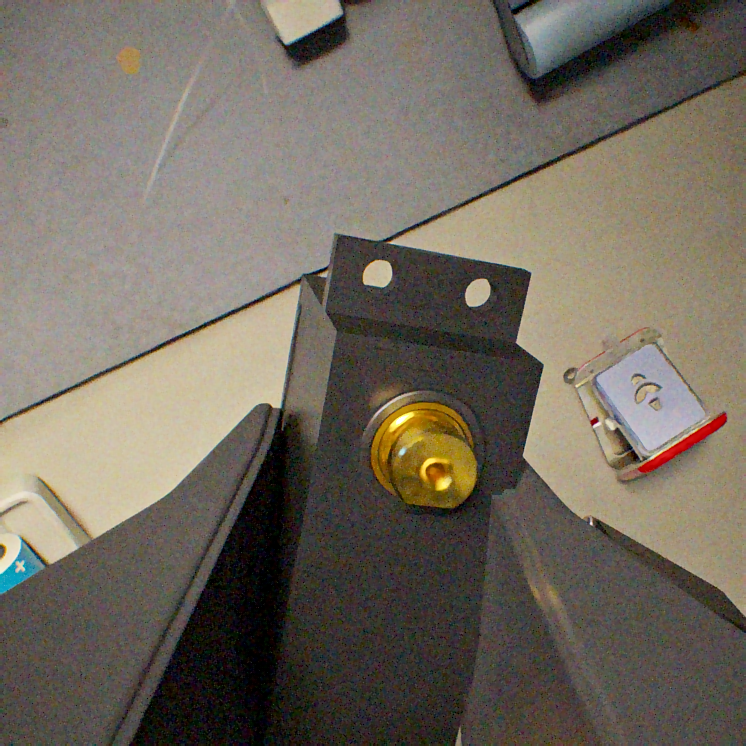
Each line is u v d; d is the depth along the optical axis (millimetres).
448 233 292
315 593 92
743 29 291
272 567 108
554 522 88
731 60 295
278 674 94
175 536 79
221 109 246
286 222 268
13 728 55
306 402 98
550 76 276
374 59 255
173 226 257
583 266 316
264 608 105
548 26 250
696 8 282
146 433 287
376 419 88
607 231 313
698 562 415
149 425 286
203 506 85
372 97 260
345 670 96
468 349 91
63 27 224
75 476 285
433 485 86
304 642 94
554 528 87
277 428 109
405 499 86
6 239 243
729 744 59
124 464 289
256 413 109
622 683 64
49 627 65
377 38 252
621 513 382
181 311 269
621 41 279
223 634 82
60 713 57
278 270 274
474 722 99
